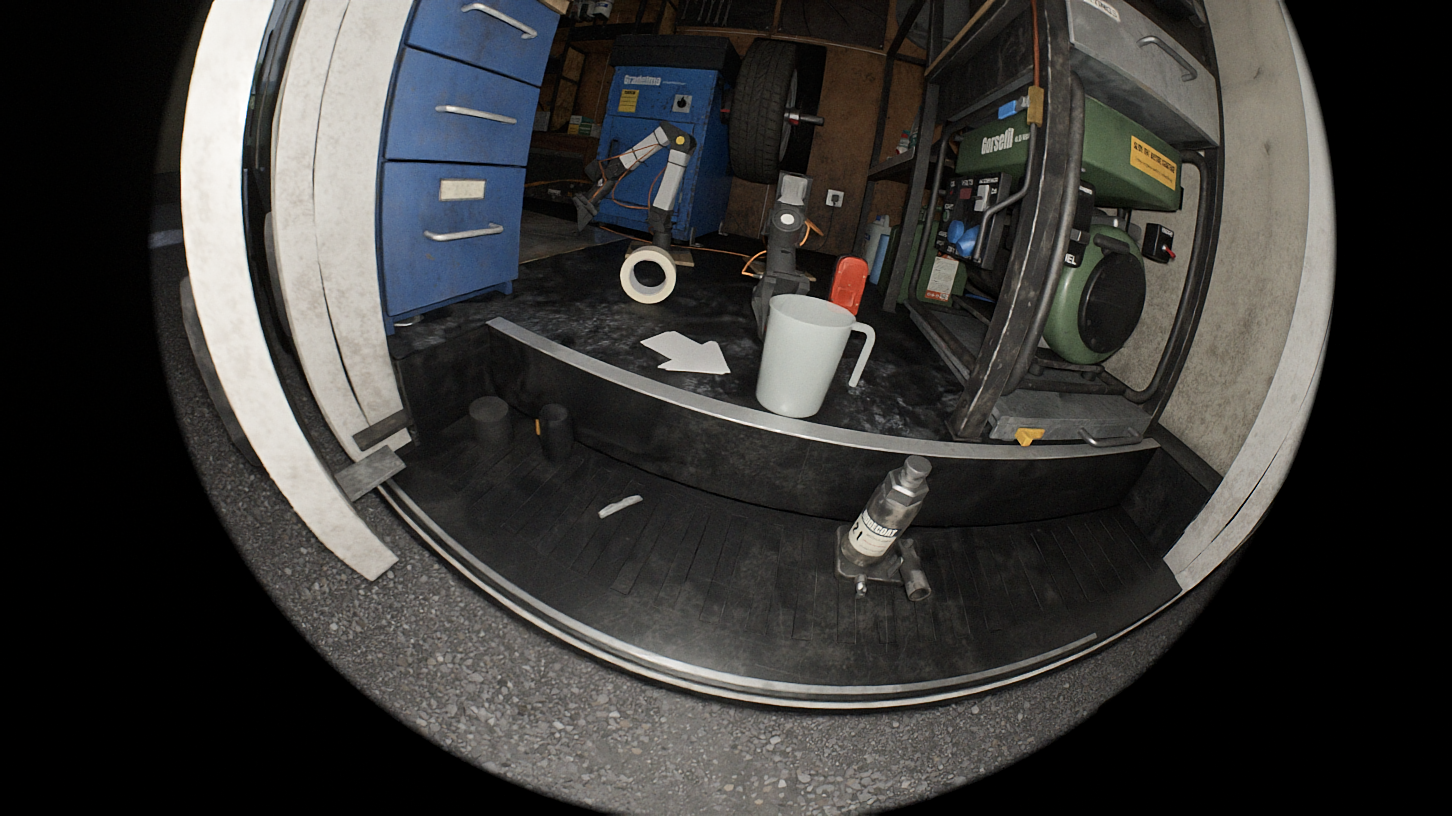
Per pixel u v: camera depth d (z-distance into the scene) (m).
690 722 0.177
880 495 0.299
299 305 0.164
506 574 0.198
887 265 1.126
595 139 1.927
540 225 1.213
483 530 0.238
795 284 0.616
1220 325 0.226
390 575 0.219
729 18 1.709
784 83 1.124
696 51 1.238
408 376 0.302
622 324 0.588
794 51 1.186
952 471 0.344
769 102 1.135
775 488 0.394
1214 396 0.191
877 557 0.286
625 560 0.272
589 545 0.278
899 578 0.262
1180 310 0.279
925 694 0.102
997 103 0.533
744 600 0.247
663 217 1.109
